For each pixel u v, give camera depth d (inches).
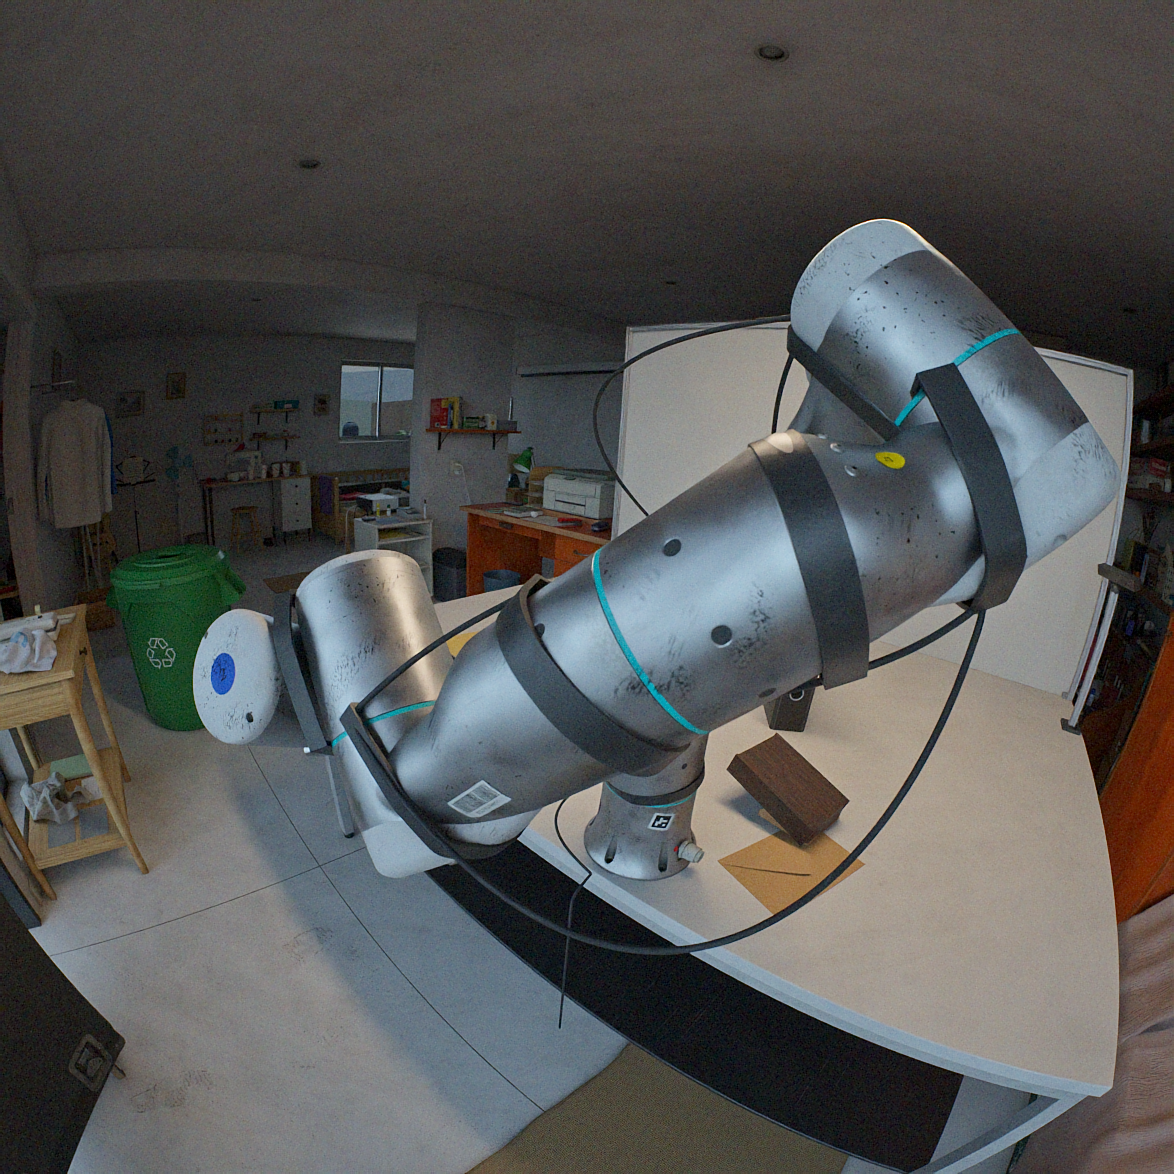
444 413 133.56
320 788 66.09
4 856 26.27
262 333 182.30
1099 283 49.78
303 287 102.04
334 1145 20.53
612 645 8.25
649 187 69.47
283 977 36.00
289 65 30.35
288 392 203.10
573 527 111.85
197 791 58.95
